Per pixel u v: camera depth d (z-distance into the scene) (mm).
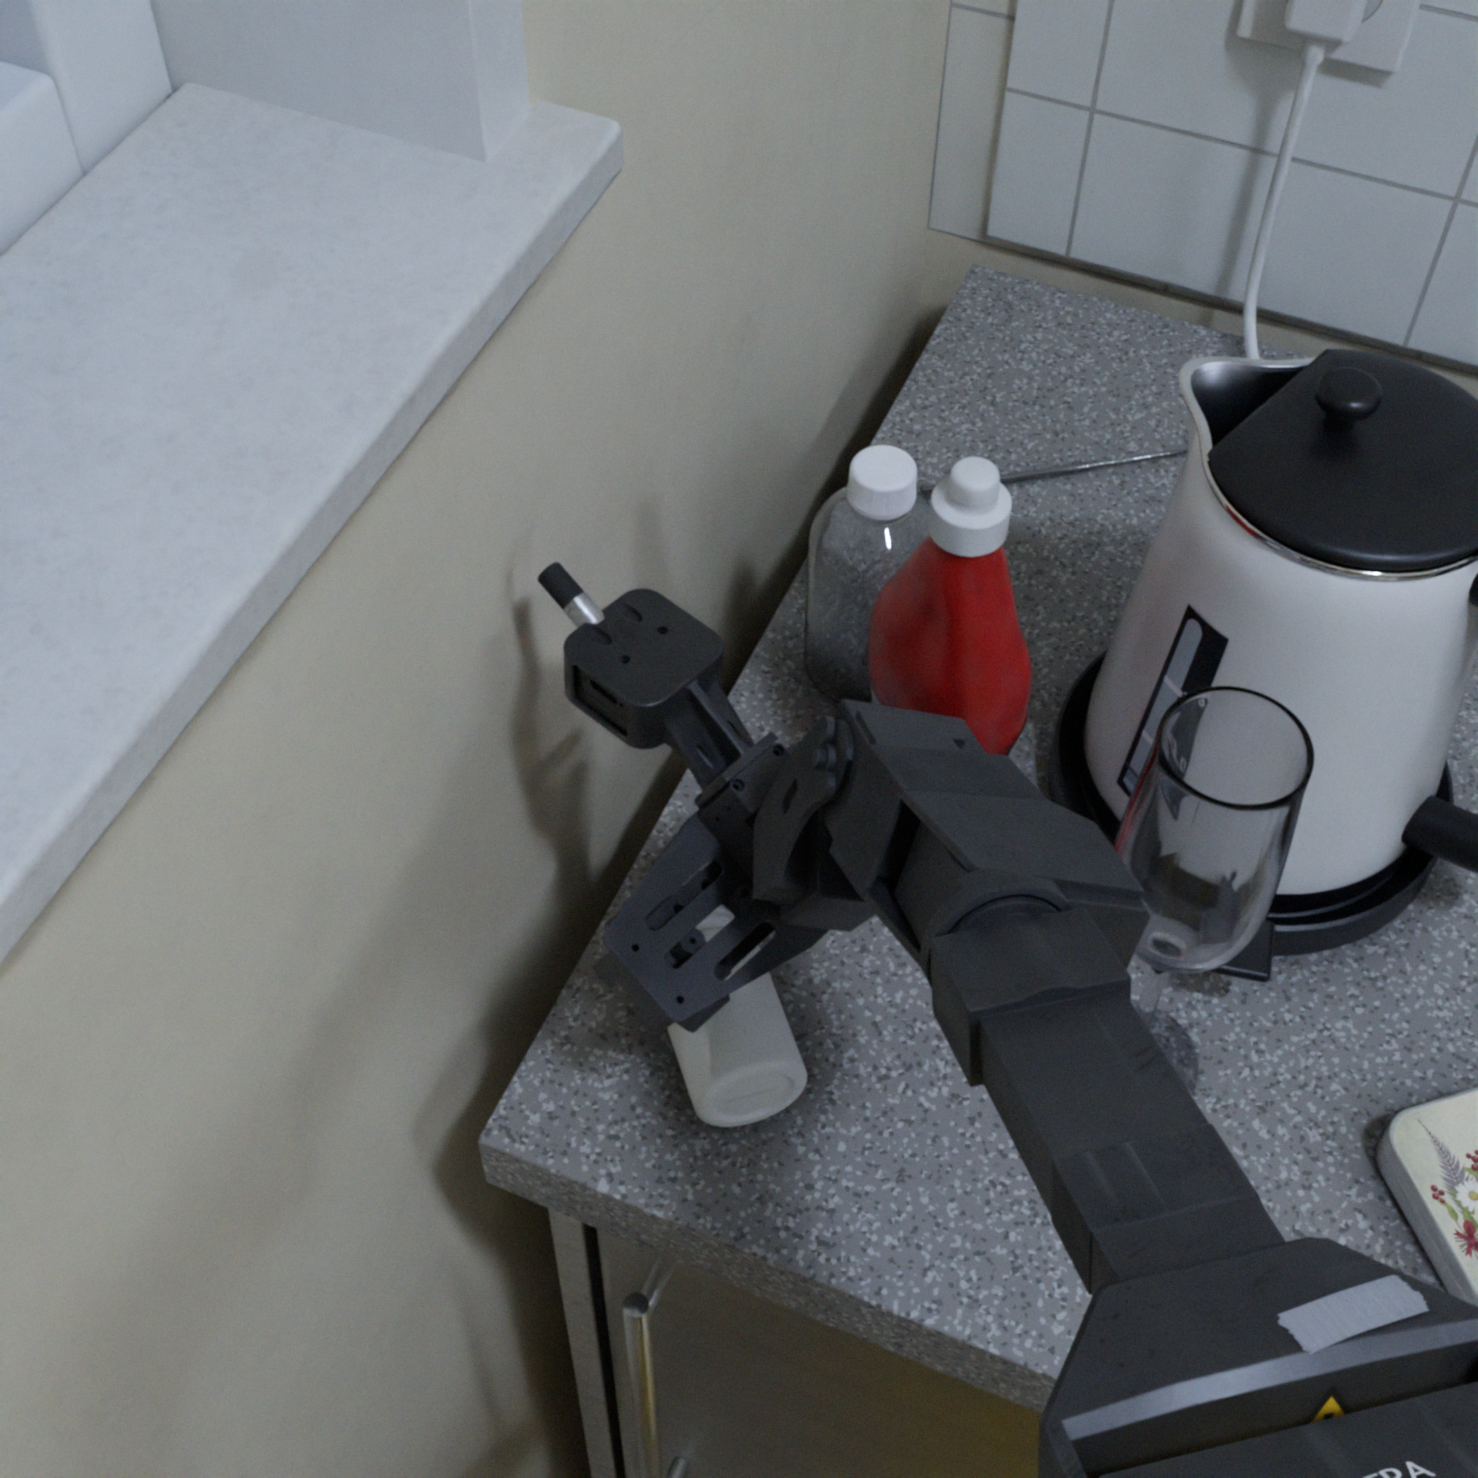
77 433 526
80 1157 566
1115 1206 445
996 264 1176
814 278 986
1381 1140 779
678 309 812
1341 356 759
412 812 718
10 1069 516
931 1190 775
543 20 610
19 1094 524
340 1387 851
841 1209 770
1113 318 1111
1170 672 780
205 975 604
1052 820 585
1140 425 1055
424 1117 840
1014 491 1023
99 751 458
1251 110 1025
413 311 559
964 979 516
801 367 1017
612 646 698
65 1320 590
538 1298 1130
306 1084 706
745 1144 787
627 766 955
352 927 700
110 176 598
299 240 579
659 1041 816
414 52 582
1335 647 724
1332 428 726
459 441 652
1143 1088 479
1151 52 1024
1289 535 701
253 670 570
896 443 1045
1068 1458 383
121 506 509
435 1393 993
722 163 805
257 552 499
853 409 1152
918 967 840
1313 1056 814
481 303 565
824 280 1004
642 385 801
